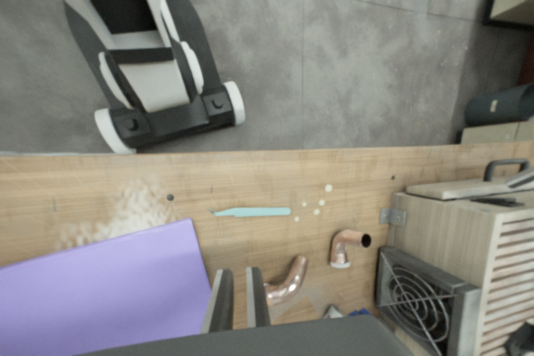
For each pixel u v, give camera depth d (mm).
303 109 1223
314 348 53
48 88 857
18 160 196
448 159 387
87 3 314
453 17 1448
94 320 231
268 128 1176
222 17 1001
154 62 399
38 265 207
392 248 354
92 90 897
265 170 274
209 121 891
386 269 356
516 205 263
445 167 388
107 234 229
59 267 212
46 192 206
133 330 247
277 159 277
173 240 242
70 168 208
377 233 364
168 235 239
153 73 418
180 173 241
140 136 807
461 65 1557
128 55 369
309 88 1211
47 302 215
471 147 400
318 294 345
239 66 1065
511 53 1689
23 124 855
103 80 770
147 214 237
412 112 1499
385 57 1339
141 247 232
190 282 258
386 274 359
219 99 835
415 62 1422
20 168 198
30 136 867
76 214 217
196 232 260
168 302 254
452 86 1571
